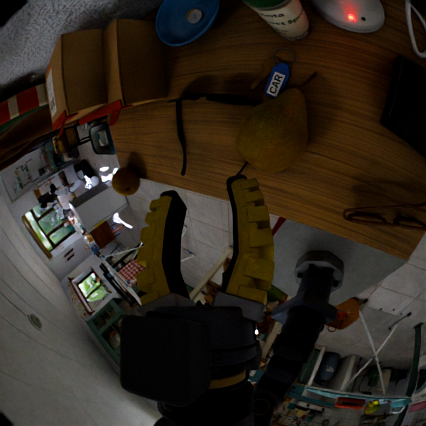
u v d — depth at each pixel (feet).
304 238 1.586
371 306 3.756
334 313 1.121
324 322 1.156
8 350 1.189
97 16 0.353
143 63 0.622
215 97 0.605
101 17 0.384
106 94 0.679
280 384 0.785
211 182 1.047
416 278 2.435
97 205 7.447
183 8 0.414
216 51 0.562
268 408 0.633
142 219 9.087
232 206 0.330
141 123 1.088
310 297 1.190
